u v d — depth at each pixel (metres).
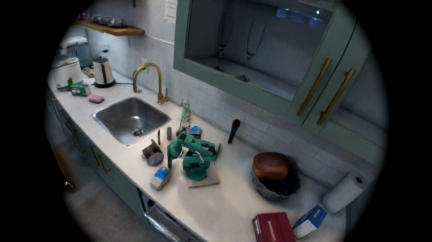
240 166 0.866
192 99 1.109
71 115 0.892
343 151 0.726
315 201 0.765
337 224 0.667
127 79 1.402
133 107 1.222
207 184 0.726
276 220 0.588
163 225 0.936
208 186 0.732
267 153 0.705
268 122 0.882
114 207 1.309
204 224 0.593
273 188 0.772
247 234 0.590
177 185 0.704
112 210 1.283
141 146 0.836
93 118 0.917
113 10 1.142
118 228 1.181
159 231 1.122
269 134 0.913
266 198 0.737
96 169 1.354
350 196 0.627
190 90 1.081
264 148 0.976
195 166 0.716
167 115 1.095
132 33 0.992
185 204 0.643
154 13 0.956
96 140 0.795
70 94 1.056
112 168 0.919
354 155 0.702
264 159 0.683
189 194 0.682
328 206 0.723
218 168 0.826
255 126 0.938
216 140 0.994
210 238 0.555
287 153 0.906
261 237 0.542
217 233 0.574
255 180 0.735
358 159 0.698
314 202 0.759
